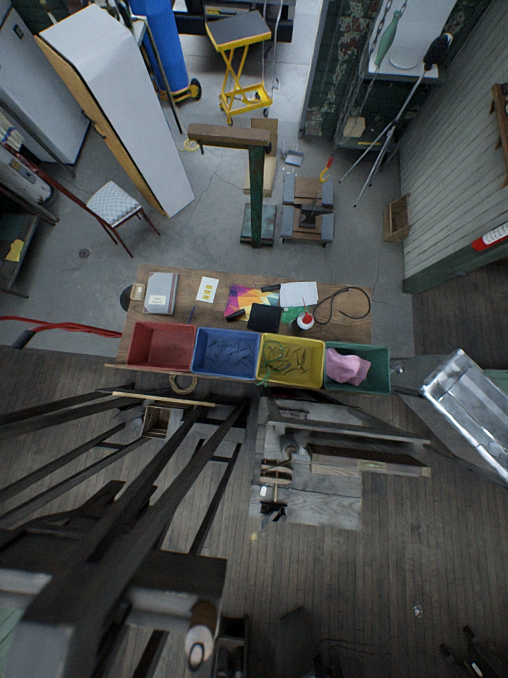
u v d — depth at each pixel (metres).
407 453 0.620
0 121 1.561
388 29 1.363
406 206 1.881
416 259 1.837
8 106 1.716
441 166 1.673
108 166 2.251
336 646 1.397
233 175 2.228
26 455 1.643
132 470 1.622
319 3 2.851
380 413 1.715
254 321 0.988
